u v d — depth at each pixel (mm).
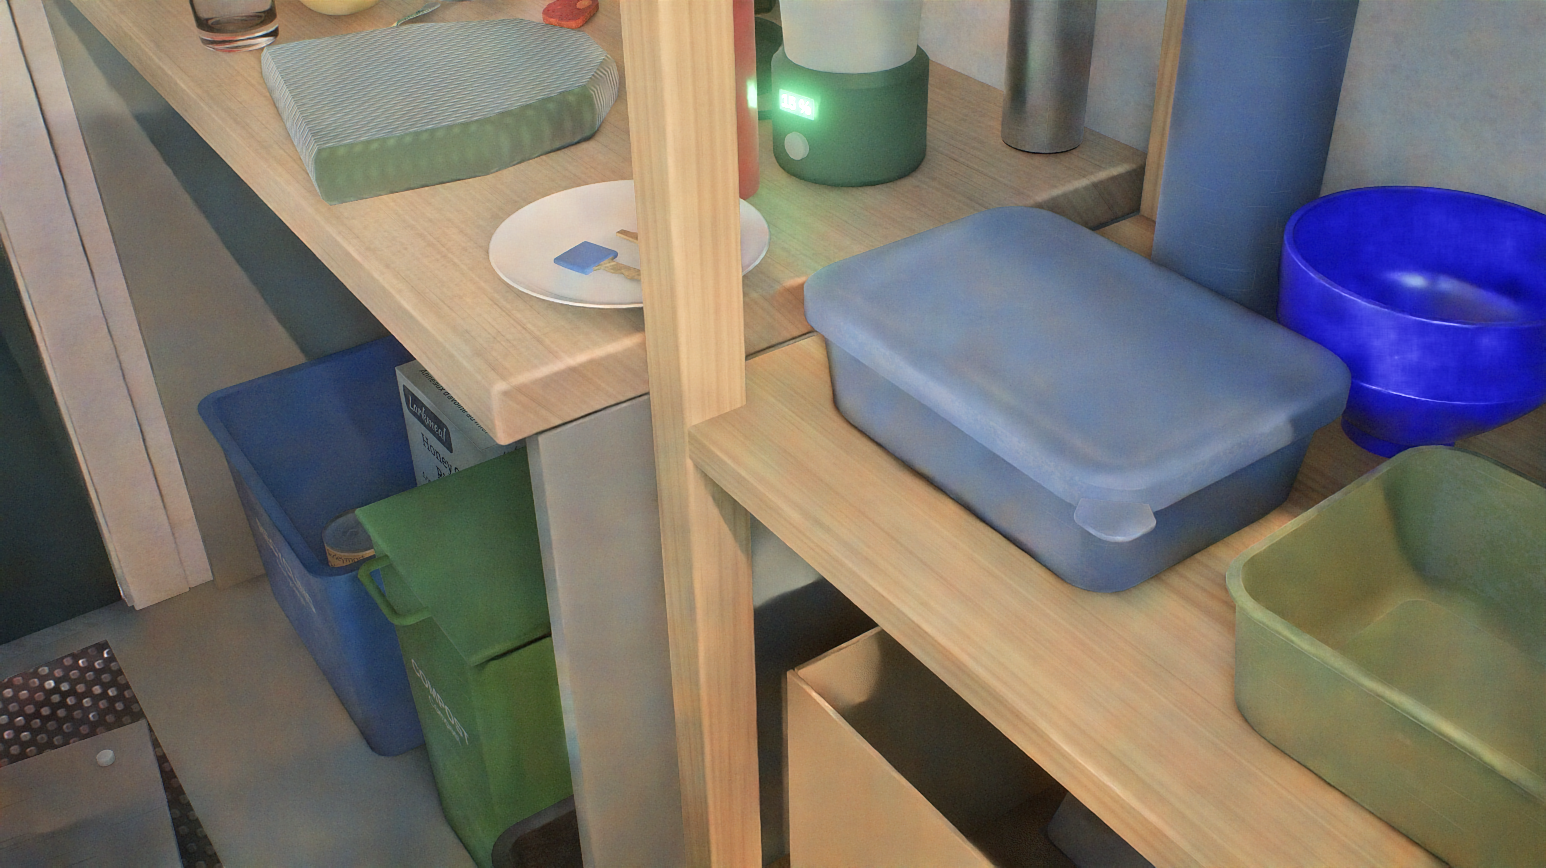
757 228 773
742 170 828
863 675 816
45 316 1690
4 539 1802
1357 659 546
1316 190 716
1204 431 556
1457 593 570
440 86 904
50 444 1781
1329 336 608
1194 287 649
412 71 926
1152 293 651
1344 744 478
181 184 1689
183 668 1840
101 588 1907
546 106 884
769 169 878
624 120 945
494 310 742
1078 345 615
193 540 1936
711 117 615
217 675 1829
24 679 1822
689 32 589
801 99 833
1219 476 552
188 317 1766
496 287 762
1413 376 591
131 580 1905
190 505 1924
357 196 848
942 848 702
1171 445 549
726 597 757
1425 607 570
